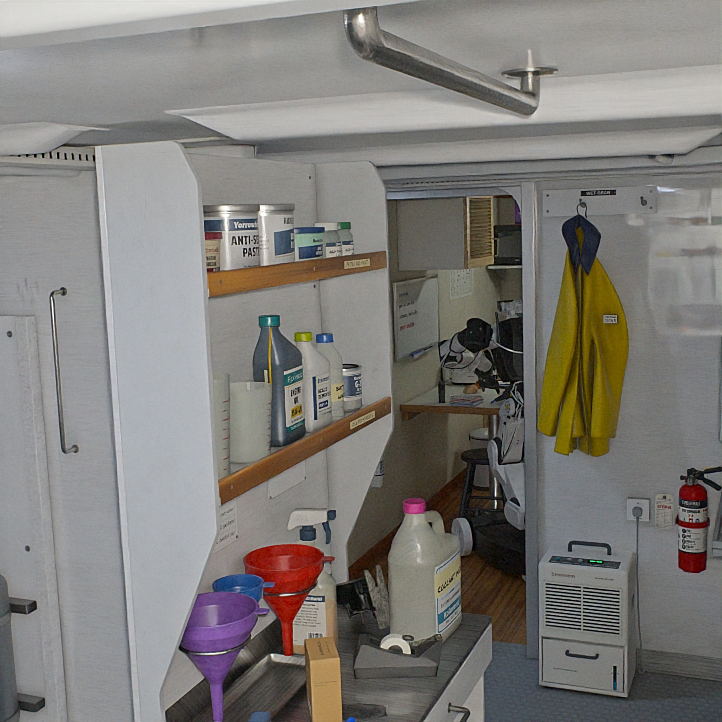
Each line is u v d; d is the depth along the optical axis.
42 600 2.236
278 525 2.036
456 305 6.703
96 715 2.271
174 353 1.479
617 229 3.780
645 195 3.711
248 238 1.633
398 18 0.759
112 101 1.204
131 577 1.567
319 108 1.287
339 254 2.000
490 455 5.354
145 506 1.537
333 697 1.701
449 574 2.046
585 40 0.887
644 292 3.775
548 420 3.848
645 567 3.920
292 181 2.062
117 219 1.483
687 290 3.716
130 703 2.229
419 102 1.237
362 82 1.113
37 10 0.521
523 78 1.066
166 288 1.468
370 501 5.333
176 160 1.432
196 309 1.454
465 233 5.485
